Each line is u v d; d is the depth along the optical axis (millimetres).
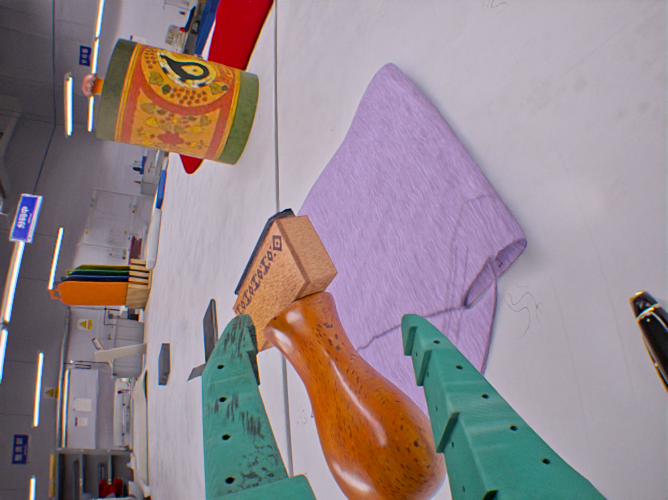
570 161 132
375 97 225
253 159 486
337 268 251
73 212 7090
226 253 538
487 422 77
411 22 229
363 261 227
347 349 114
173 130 483
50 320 6162
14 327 5768
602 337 114
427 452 95
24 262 6248
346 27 309
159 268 1416
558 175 136
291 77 408
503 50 163
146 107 452
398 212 204
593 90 124
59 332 6175
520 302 144
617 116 116
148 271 1727
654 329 91
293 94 394
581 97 128
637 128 109
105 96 424
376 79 224
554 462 66
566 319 126
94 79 454
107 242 7254
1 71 5986
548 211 138
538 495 58
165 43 5879
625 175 113
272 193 405
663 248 100
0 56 5700
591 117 125
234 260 497
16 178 6659
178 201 1144
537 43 147
